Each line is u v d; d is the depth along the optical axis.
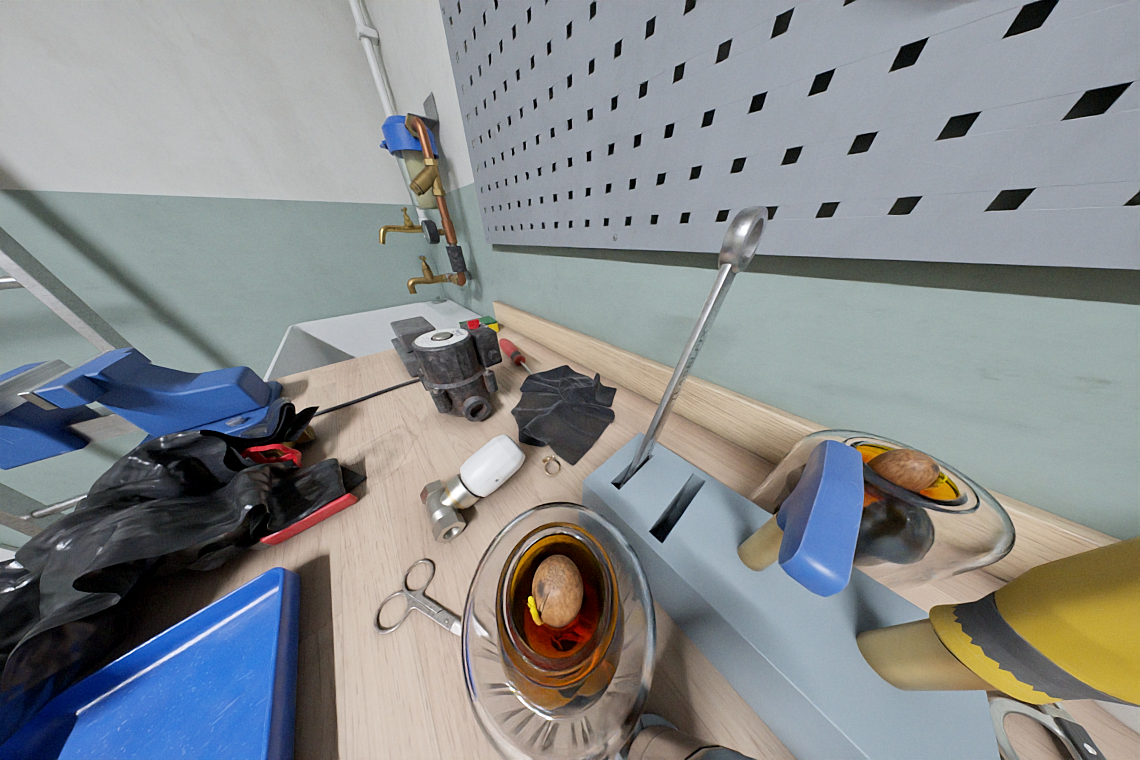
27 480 0.669
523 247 0.522
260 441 0.282
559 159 0.337
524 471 0.285
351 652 0.164
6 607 0.149
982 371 0.168
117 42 0.519
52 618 0.134
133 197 0.599
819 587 0.079
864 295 0.194
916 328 0.181
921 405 0.194
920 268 0.170
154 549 0.157
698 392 0.323
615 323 0.409
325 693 0.150
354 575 0.201
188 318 0.726
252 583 0.181
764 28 0.167
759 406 0.276
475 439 0.331
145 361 0.345
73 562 0.155
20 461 0.269
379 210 0.896
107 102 0.537
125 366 0.306
